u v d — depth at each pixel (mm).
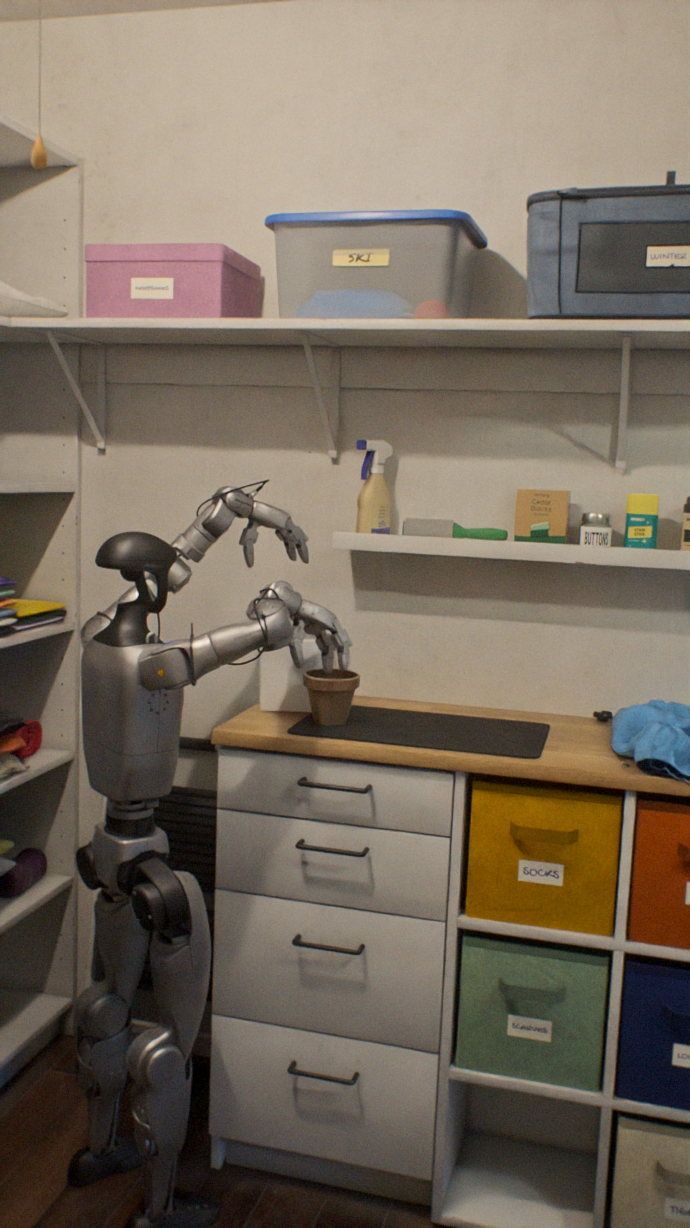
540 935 1990
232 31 2381
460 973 2130
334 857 2079
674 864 1917
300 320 2104
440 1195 2103
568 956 1991
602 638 2325
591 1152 2321
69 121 2504
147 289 2202
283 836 2101
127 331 2273
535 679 2372
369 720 2214
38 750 2664
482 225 2290
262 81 2377
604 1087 1992
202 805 2535
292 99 2364
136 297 2210
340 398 2413
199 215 2449
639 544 2201
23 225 2543
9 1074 2558
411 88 2296
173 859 2546
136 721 1919
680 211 1887
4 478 2633
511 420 2322
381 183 2335
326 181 2366
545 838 1950
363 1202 2181
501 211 2277
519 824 1986
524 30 2224
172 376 2491
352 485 2429
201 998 2019
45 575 2634
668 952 1933
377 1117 2119
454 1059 2105
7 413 2610
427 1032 2071
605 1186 2014
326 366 2394
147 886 1947
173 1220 2051
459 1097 2255
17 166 2519
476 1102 2376
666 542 2268
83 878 2152
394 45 2295
